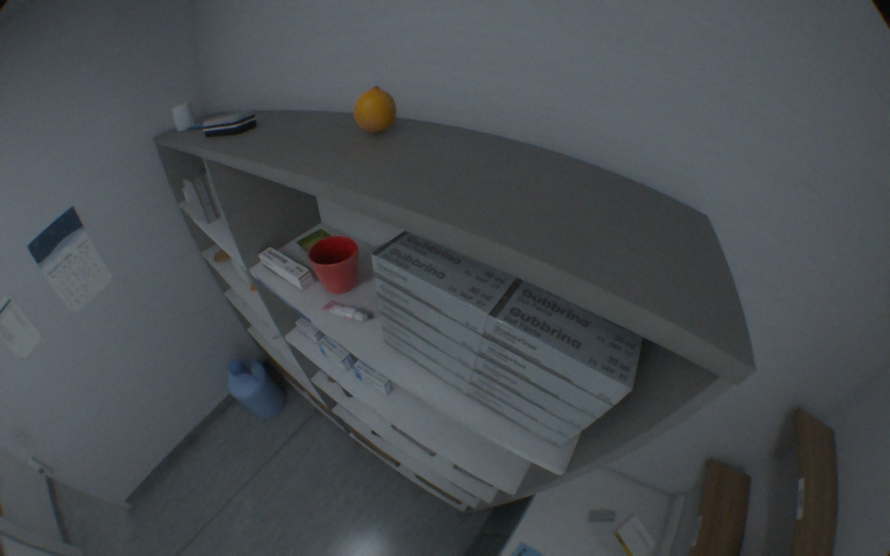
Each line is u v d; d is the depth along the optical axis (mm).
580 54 279
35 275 412
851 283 143
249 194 587
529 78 340
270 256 647
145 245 928
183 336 1275
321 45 466
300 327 870
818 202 159
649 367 291
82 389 696
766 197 223
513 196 253
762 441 375
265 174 324
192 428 1461
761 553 191
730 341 139
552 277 188
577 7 235
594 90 302
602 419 360
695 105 231
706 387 158
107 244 741
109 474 816
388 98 346
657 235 229
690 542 454
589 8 228
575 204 254
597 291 173
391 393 775
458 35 344
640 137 305
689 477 599
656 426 210
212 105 866
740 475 409
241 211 588
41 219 392
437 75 408
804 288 222
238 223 594
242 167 353
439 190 253
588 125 338
